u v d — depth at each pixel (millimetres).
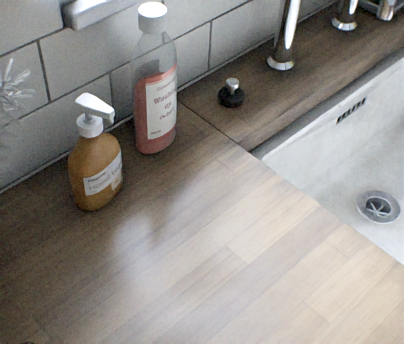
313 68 1019
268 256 751
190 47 933
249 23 1008
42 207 798
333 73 1011
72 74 788
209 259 746
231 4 943
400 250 1085
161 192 820
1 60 696
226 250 756
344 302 709
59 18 721
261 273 734
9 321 682
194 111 937
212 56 986
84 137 727
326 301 709
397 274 737
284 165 1005
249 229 780
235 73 1005
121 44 821
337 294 716
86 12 718
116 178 791
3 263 736
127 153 870
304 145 1017
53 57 749
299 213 800
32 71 737
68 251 750
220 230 778
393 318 695
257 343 670
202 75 993
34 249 751
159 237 768
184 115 930
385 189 1186
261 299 709
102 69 823
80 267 734
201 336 675
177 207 803
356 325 688
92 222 782
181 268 736
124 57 840
